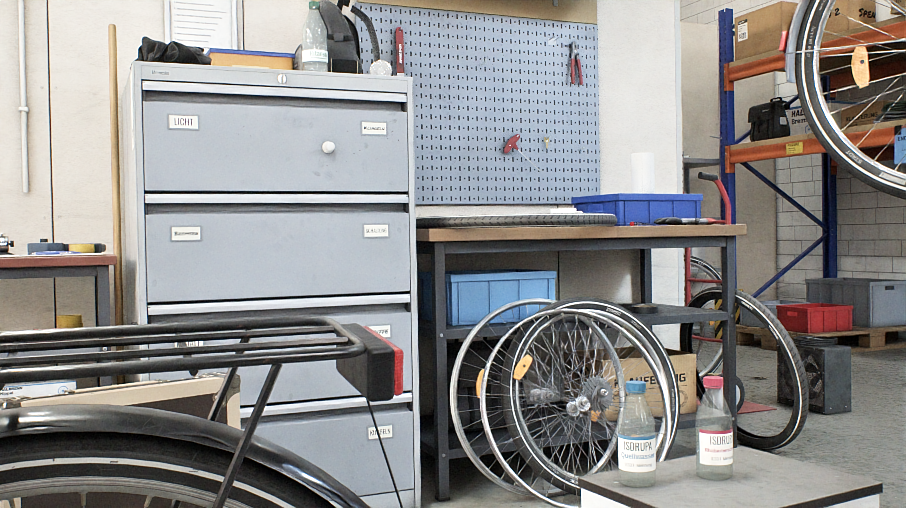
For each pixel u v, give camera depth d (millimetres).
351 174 2583
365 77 2597
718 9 8392
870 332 5984
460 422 2710
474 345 3022
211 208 2453
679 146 3810
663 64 3773
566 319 3041
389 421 2638
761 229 7697
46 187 2819
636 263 3729
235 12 3040
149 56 2406
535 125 3509
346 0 2982
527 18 3490
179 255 2391
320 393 2552
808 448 3343
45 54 2814
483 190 3421
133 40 2919
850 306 5980
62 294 2842
